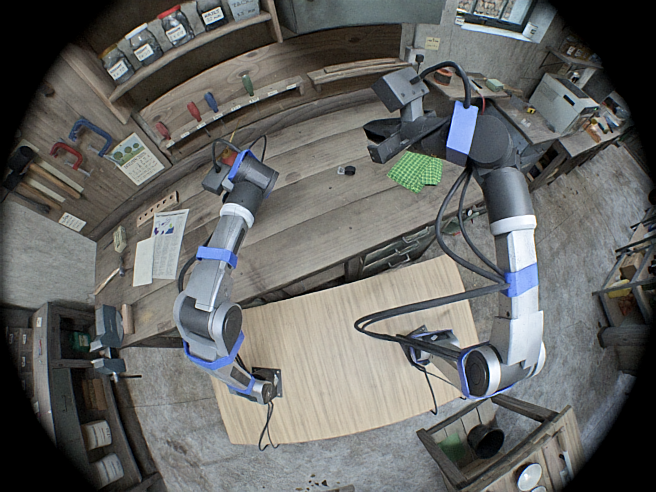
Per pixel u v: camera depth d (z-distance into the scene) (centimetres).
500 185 17.7
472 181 76.1
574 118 75.0
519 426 100.9
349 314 62.8
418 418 120.2
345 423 52.2
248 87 62.5
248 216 34.0
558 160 103.1
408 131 26.7
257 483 107.6
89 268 100.6
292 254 72.6
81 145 43.7
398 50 67.7
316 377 57.6
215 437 123.2
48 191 45.0
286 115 86.2
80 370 114.5
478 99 106.6
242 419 54.0
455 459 91.8
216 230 32.5
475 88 75.6
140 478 89.0
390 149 28.4
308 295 65.5
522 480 38.1
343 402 54.5
